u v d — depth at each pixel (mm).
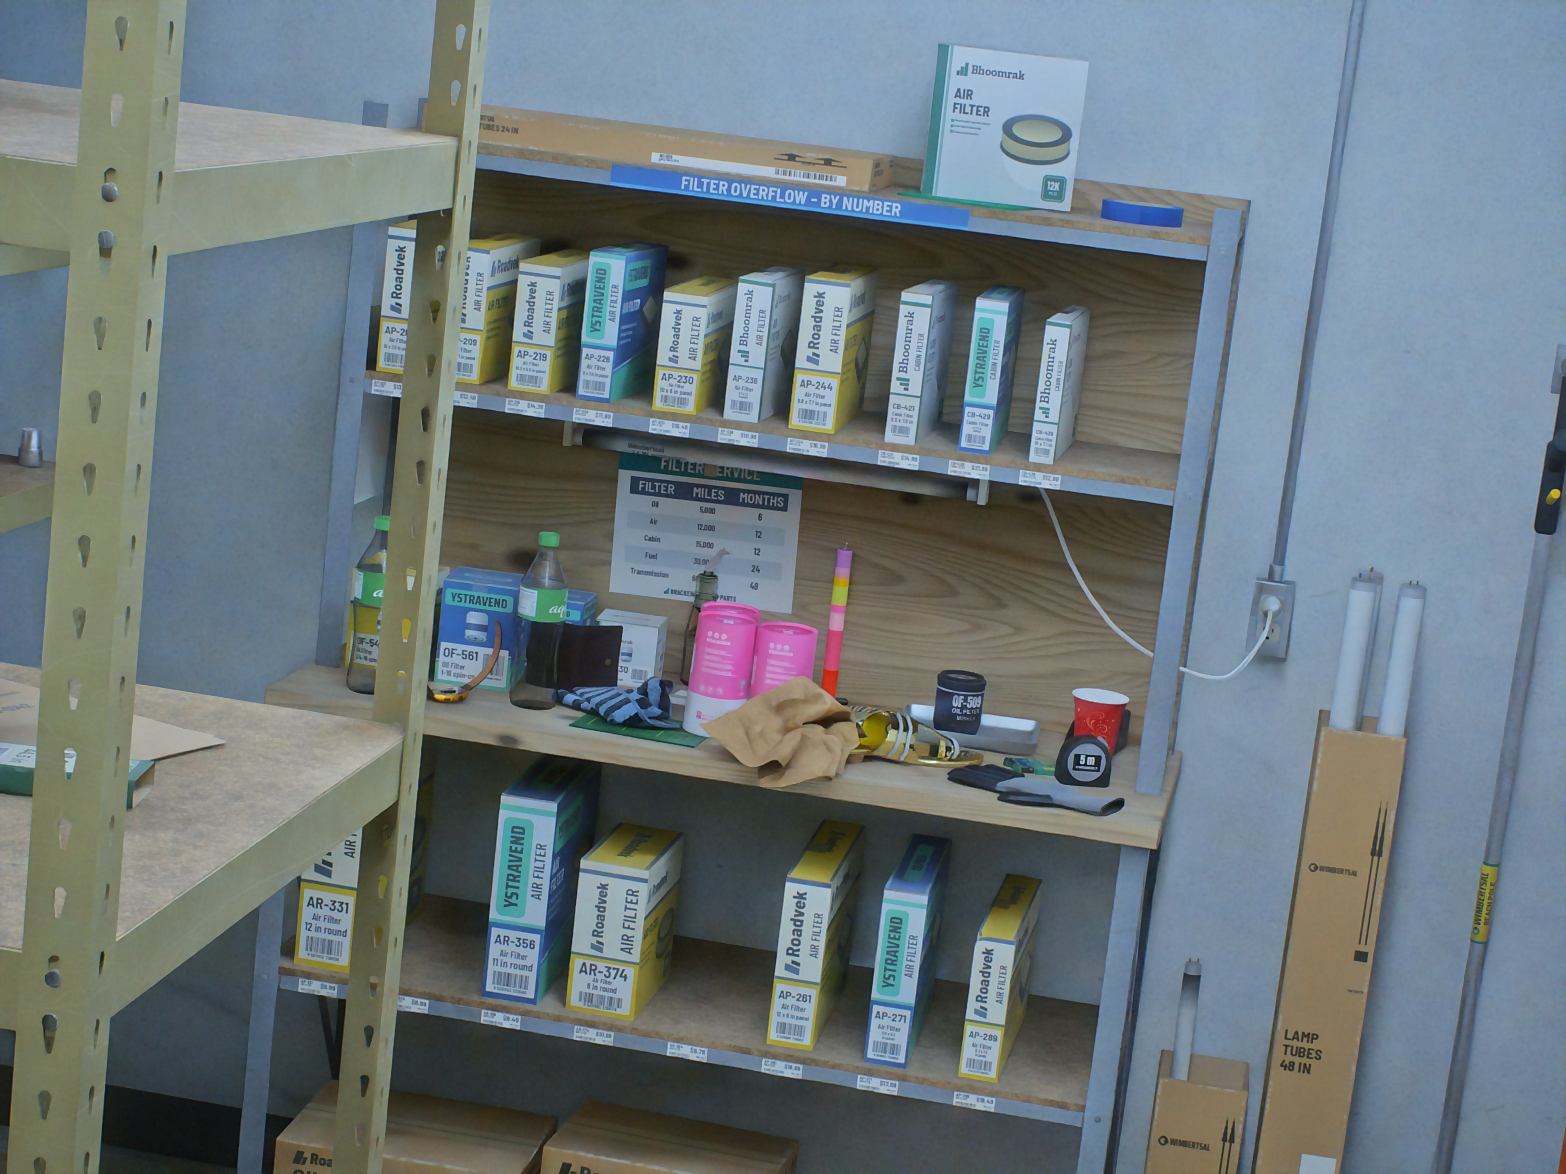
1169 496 4306
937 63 4348
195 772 2106
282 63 4752
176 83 1650
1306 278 4516
